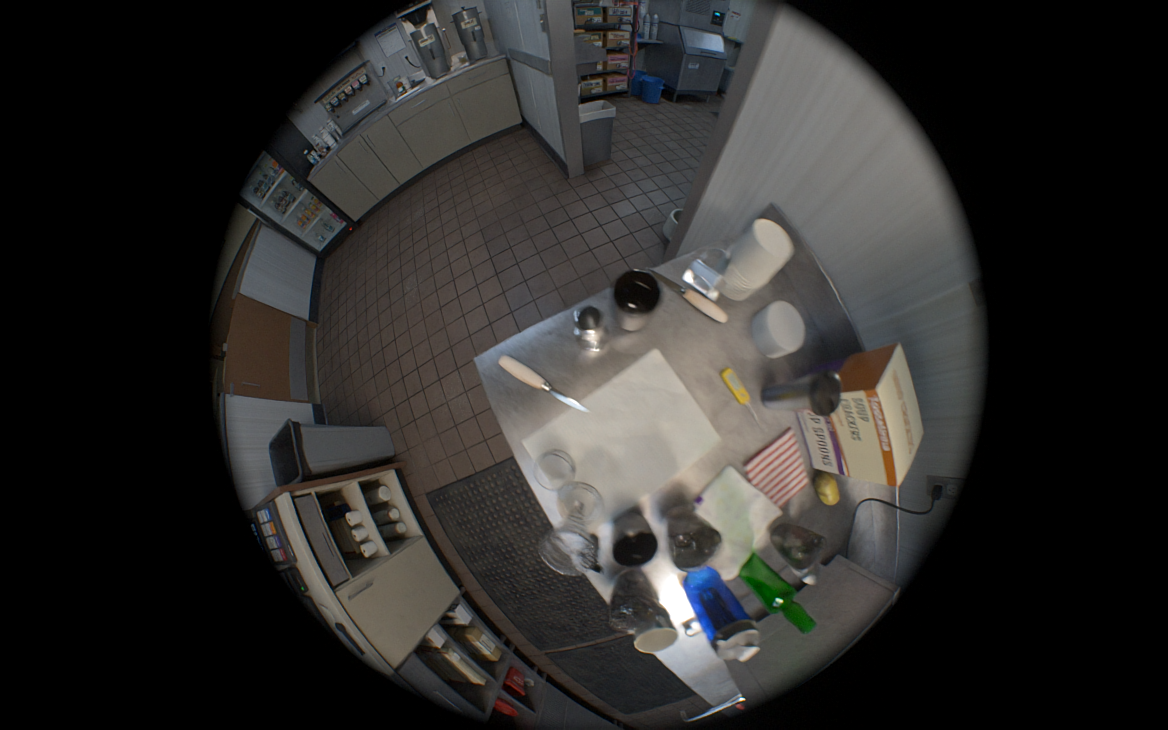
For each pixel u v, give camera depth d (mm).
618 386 414
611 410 405
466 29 716
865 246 255
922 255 145
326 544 391
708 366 420
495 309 1414
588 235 1521
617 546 310
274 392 770
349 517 639
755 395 406
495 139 1867
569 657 836
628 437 395
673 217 1341
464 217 1602
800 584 289
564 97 979
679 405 405
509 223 1565
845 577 208
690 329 436
